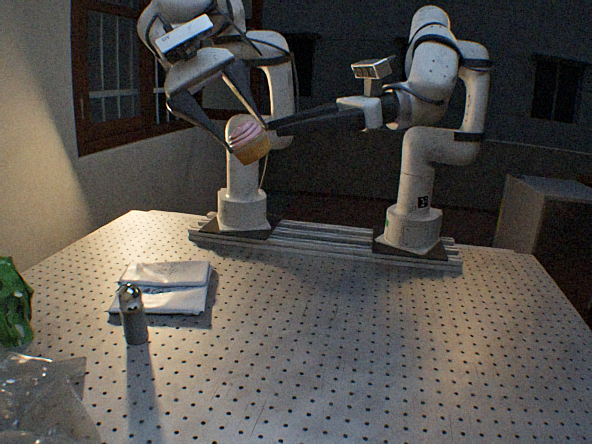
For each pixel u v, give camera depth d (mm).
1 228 949
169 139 1870
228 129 927
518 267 899
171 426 438
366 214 3941
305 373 548
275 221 1047
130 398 475
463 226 3706
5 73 885
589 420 428
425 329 657
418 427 449
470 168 4195
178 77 571
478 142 795
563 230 1665
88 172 1313
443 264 878
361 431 446
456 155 813
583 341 601
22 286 542
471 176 4221
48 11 986
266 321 670
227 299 733
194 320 661
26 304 541
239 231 969
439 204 4392
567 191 1726
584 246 1677
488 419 454
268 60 779
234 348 595
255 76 1851
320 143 4470
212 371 541
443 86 560
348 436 438
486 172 4168
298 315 692
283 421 460
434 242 925
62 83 1116
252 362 566
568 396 477
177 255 905
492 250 1005
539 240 1695
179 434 427
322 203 4240
